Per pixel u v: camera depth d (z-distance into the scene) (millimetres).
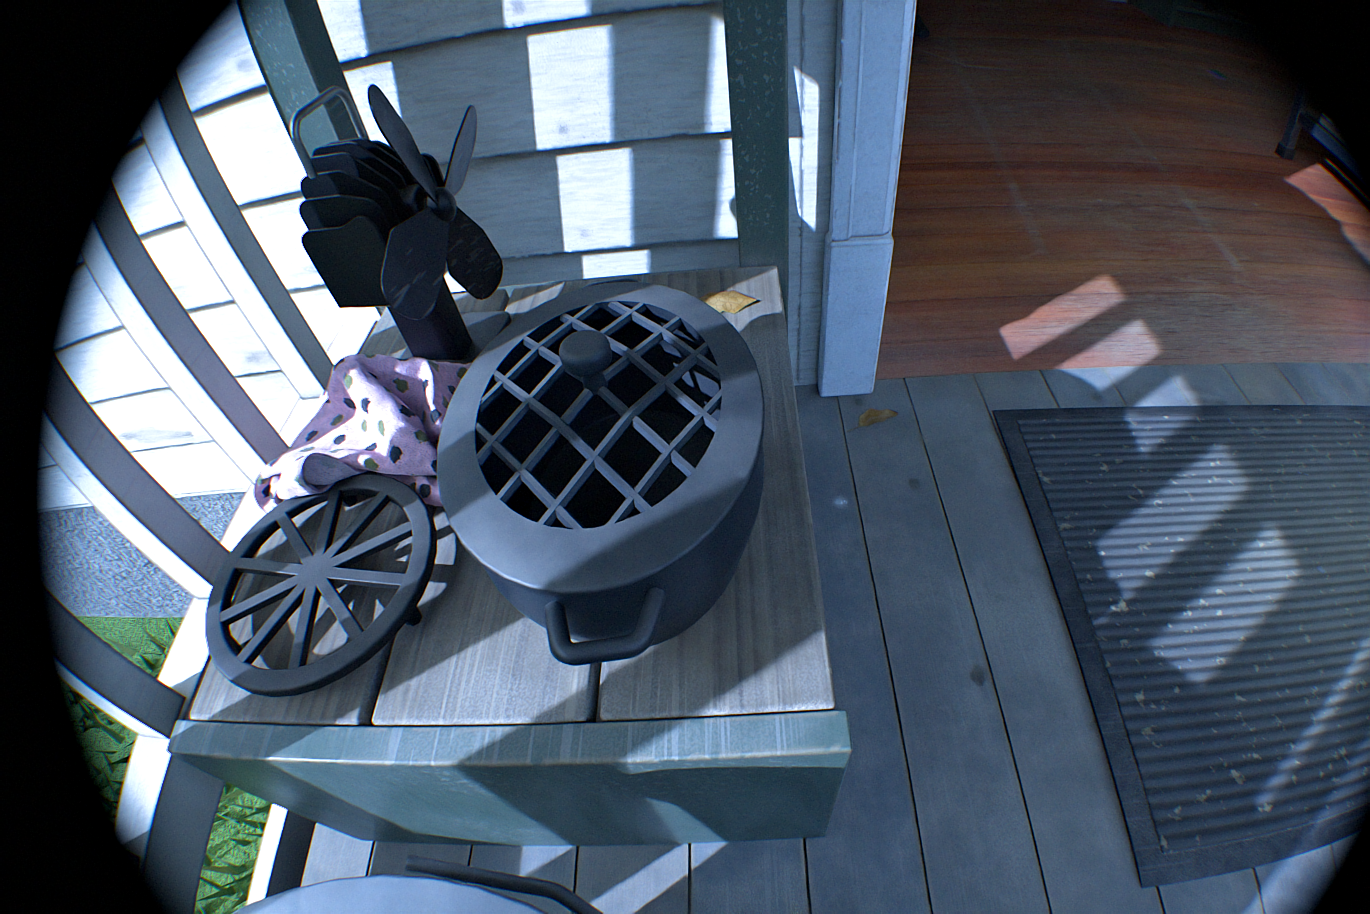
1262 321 807
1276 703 477
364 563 367
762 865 446
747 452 277
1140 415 699
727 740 290
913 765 484
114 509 352
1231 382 732
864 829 457
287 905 202
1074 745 482
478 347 482
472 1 434
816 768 305
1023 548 603
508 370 332
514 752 292
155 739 369
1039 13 1914
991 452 682
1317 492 610
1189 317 817
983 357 782
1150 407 708
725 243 617
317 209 353
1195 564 569
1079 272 893
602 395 292
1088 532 601
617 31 465
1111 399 723
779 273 551
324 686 305
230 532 483
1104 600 554
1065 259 917
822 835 449
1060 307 840
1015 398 733
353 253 364
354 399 395
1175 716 482
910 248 953
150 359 400
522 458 377
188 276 594
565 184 561
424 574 338
